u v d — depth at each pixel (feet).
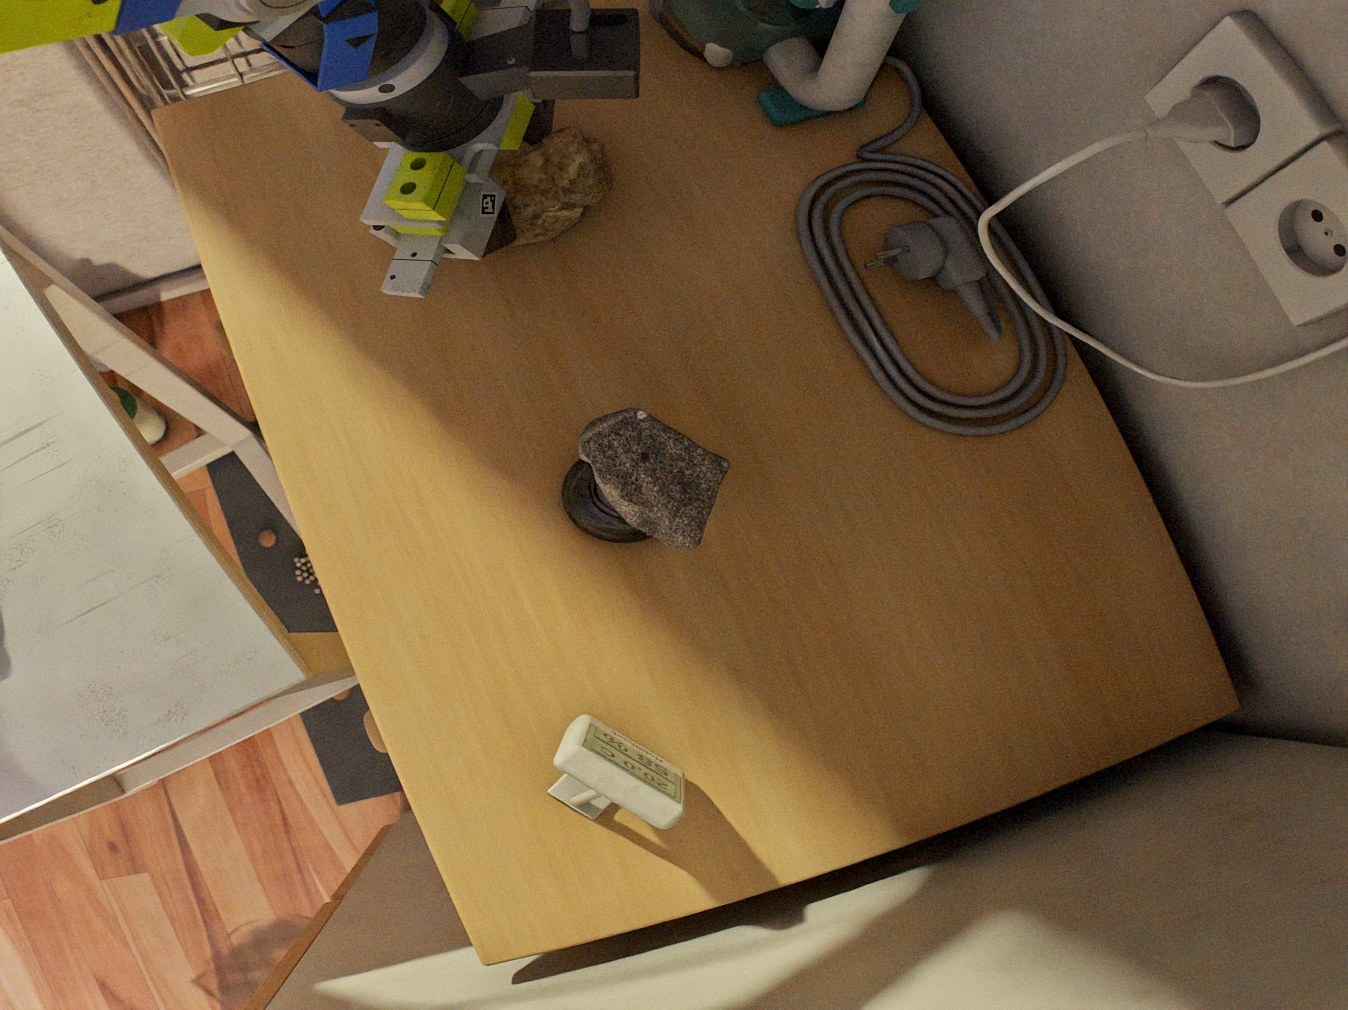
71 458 1.858
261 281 1.964
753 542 1.760
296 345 1.921
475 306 1.922
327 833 4.049
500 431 1.848
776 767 1.639
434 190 1.501
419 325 1.917
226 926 3.940
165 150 2.069
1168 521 1.803
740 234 1.932
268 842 4.049
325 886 3.977
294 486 1.841
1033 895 1.283
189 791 4.133
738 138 1.995
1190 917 1.029
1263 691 1.617
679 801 1.440
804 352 1.855
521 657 1.727
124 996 3.852
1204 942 0.961
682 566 1.756
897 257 1.863
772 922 1.559
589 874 1.605
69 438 1.870
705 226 1.942
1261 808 1.258
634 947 1.634
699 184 1.969
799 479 1.787
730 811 1.622
